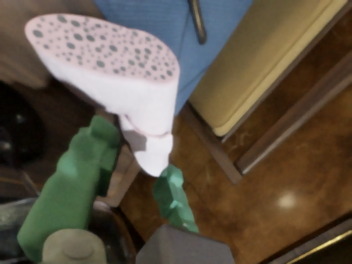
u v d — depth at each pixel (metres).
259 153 0.284
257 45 0.195
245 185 0.614
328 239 0.541
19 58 0.089
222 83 0.227
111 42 0.095
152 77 0.105
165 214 0.111
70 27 0.086
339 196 0.502
